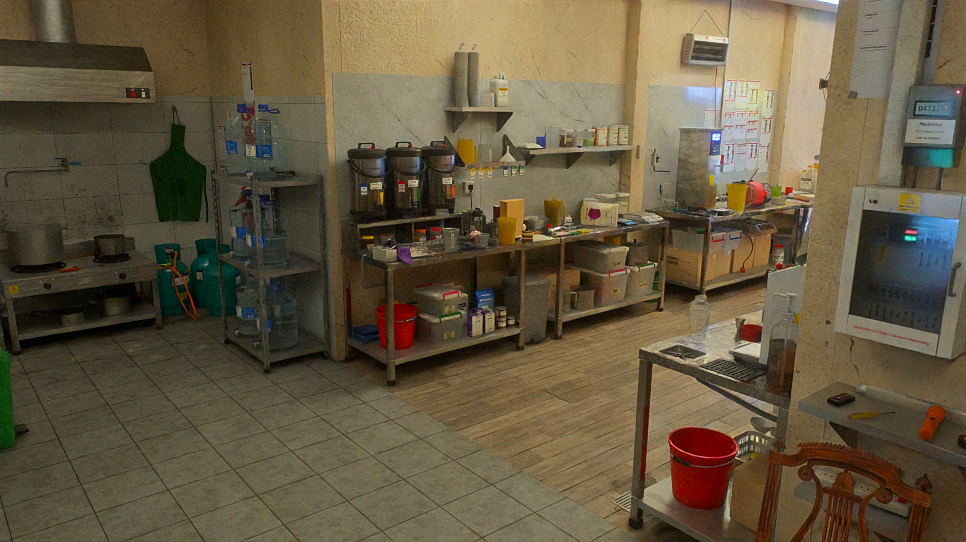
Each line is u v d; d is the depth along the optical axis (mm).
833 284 2145
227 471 3433
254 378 4594
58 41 5008
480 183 5425
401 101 4847
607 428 3932
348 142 4650
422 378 4622
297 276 5225
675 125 6826
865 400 2036
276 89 5053
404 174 4671
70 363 4830
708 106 7108
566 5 5649
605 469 3487
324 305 4936
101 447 3662
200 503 3158
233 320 5817
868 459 1745
